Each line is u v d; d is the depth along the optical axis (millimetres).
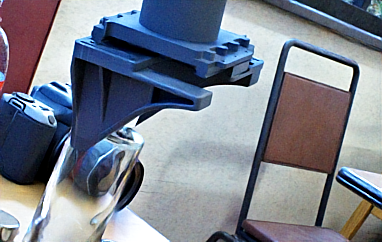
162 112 2275
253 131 2543
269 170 2669
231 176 2565
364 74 2774
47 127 909
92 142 682
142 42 642
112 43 668
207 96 623
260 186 2674
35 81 1978
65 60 2007
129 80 653
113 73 658
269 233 2167
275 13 2391
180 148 2376
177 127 2334
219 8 648
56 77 2011
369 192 1793
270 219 2780
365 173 1884
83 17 1988
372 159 3014
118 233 913
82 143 687
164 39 635
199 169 2462
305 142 2347
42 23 1824
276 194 2744
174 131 2333
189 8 636
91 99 672
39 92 957
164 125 2299
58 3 1839
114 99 663
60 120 943
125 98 659
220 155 2494
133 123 707
